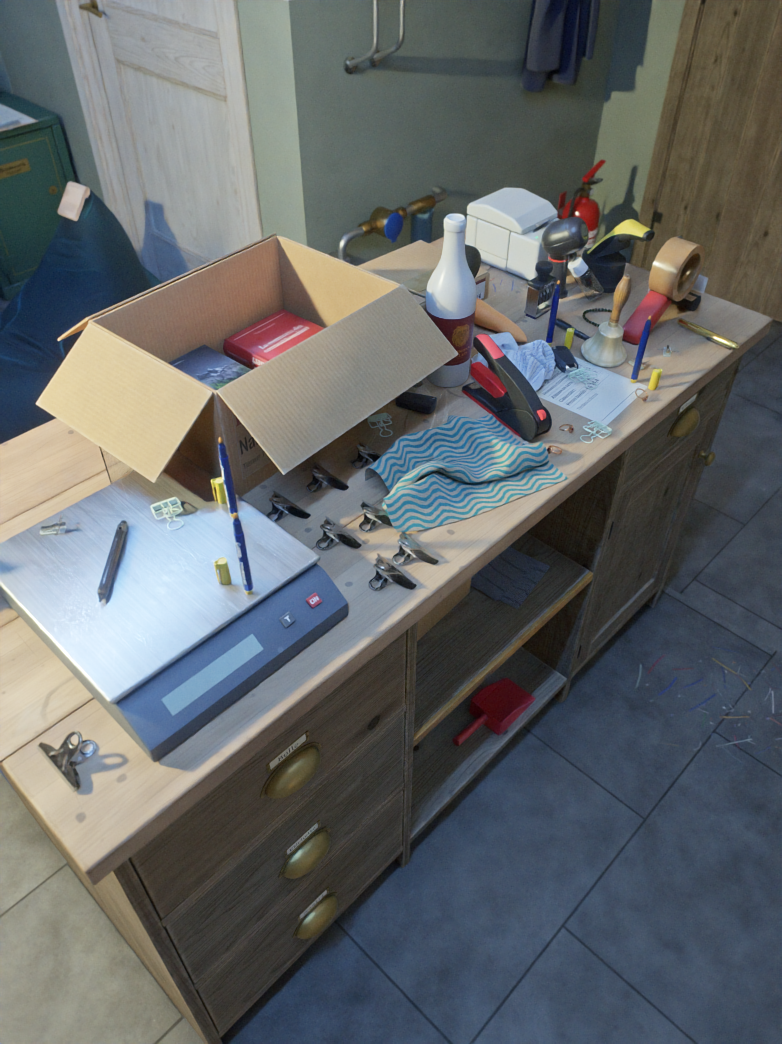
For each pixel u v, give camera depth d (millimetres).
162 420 1077
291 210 2457
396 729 1272
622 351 1458
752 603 2179
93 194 2660
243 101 2338
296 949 1431
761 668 2025
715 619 2138
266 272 1414
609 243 1593
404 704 1248
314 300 1421
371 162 2519
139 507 1077
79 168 3262
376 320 1217
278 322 1416
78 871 1501
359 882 1503
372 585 1074
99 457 1261
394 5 2292
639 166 3311
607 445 1293
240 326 1424
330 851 1321
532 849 1689
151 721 874
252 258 1374
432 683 1436
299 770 1050
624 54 3127
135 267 2773
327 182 2429
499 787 1789
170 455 1055
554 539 1663
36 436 1297
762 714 1929
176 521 1058
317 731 1075
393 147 2556
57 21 2834
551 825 1727
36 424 2478
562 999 1488
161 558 1010
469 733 1721
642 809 1755
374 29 2145
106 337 1161
